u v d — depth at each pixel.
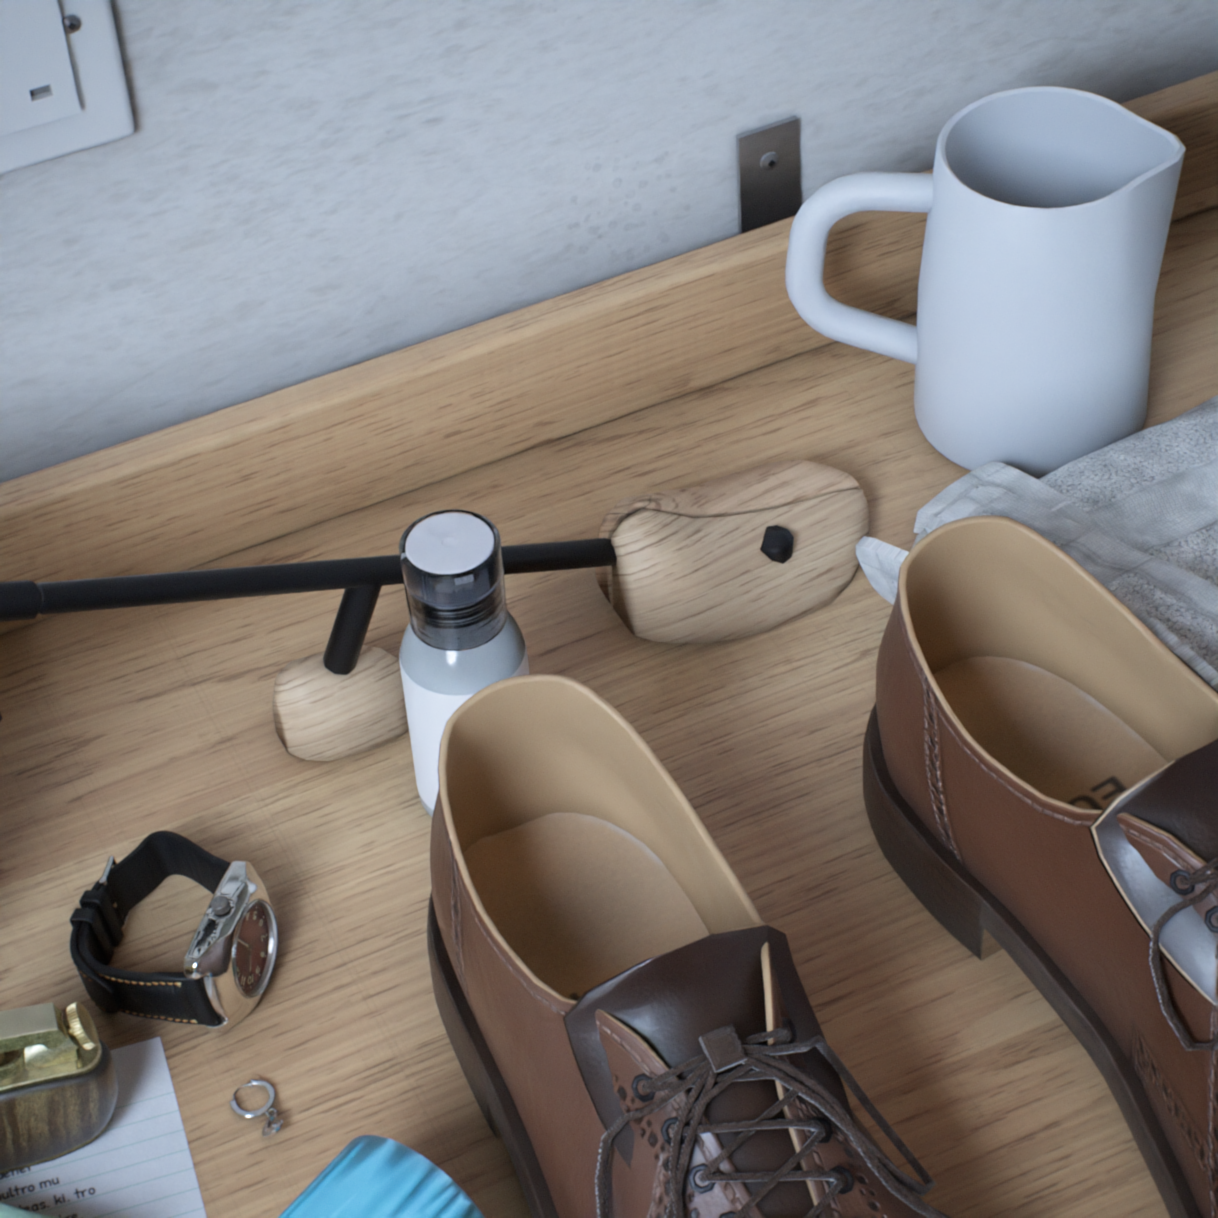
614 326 1.022
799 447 1.036
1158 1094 0.811
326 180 0.974
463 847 0.871
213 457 0.981
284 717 0.934
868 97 1.051
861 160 1.068
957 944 0.881
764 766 0.934
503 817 0.878
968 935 0.872
